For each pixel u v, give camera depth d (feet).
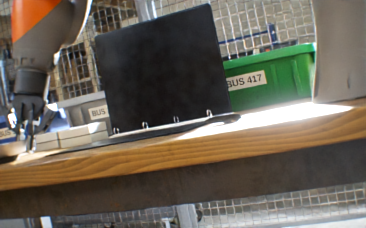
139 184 2.686
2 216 3.168
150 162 2.397
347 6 2.544
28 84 3.356
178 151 2.329
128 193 2.722
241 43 24.413
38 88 3.386
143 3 9.499
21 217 3.091
